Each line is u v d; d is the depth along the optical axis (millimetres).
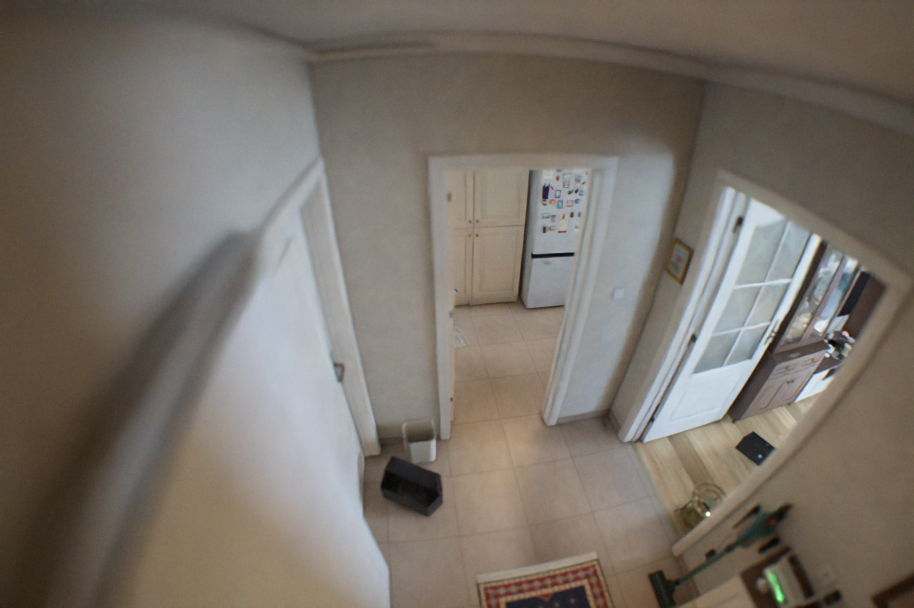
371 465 2559
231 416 515
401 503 2277
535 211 3445
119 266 354
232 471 500
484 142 1541
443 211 1700
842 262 1709
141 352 374
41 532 177
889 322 677
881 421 690
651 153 1611
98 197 314
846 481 795
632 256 1959
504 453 2611
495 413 2928
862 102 629
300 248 1523
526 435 2732
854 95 646
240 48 581
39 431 213
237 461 521
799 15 295
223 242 620
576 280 2100
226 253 599
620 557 1867
